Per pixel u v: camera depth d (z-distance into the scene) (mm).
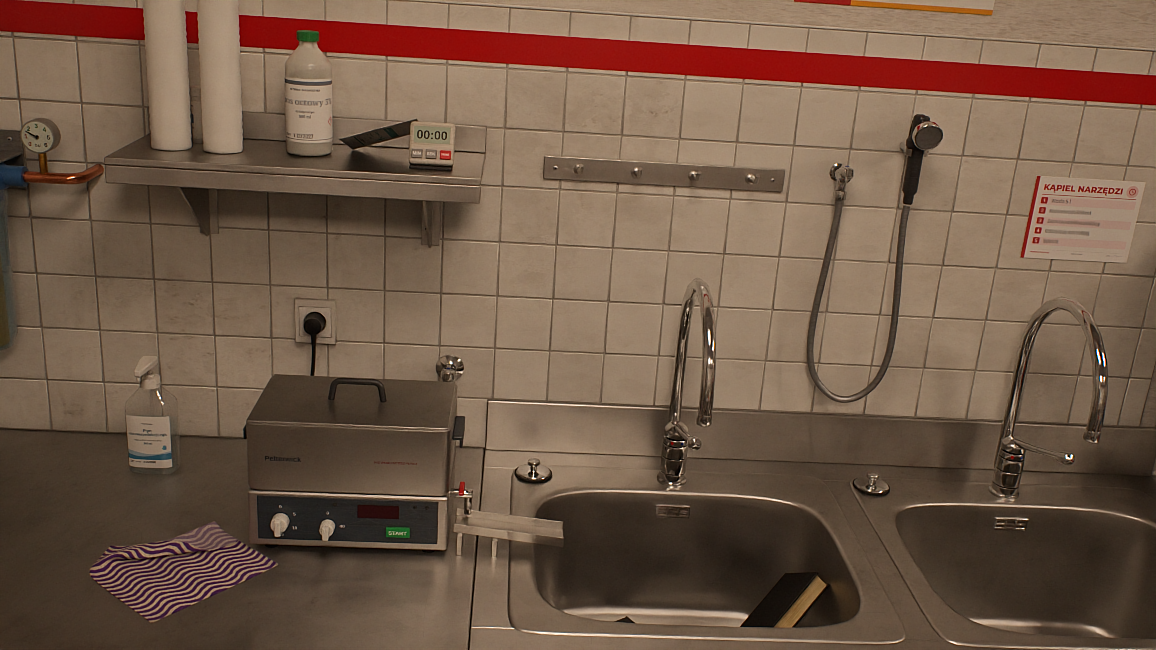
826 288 2003
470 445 2072
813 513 1923
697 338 2023
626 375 2040
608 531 1972
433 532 1685
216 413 2025
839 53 1864
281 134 1850
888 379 2069
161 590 1570
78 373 1986
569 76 1855
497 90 1856
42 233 1898
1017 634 1611
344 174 1670
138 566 1623
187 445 2003
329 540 1681
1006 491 2017
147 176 1656
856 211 1958
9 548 1647
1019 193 1962
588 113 1877
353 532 1678
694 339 2023
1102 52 1886
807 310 2015
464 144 1871
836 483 2038
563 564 1969
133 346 1974
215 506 1804
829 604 1828
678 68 1858
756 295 2001
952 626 1619
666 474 1975
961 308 2029
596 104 1872
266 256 1932
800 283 1997
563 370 2030
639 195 1929
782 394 2069
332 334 1973
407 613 1560
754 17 1846
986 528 2012
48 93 1822
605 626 1559
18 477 1850
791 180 1933
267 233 1919
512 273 1964
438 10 1809
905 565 1773
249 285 1948
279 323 1973
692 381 2051
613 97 1870
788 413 2078
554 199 1923
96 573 1596
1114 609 2039
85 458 1930
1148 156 1951
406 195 1685
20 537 1677
